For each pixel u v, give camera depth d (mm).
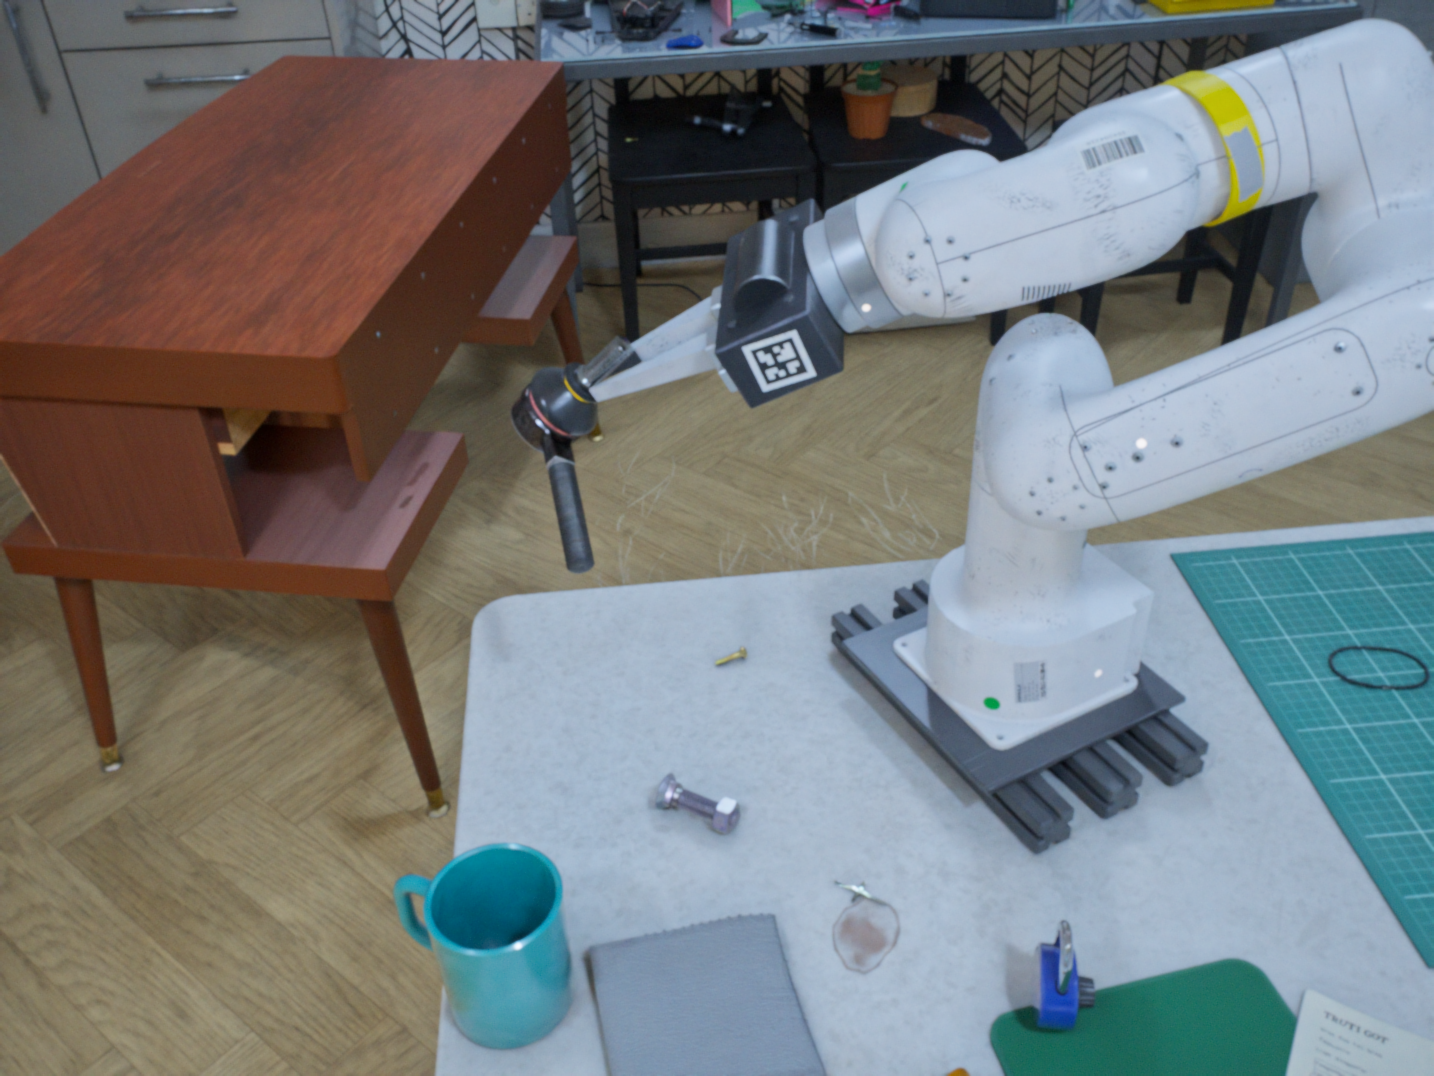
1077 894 875
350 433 1565
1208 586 1120
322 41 2571
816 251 796
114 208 1842
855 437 2710
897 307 798
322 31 2561
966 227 713
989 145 2750
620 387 871
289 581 1717
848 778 963
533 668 1070
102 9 2504
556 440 891
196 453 1615
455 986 768
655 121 2935
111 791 1992
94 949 1766
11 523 2562
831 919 865
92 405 1596
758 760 980
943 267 724
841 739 995
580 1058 792
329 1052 1631
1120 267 716
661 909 876
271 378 1510
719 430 2749
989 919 861
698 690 1043
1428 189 719
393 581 1710
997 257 716
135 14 2473
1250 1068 770
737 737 1000
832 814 936
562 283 2410
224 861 1876
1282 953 835
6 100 2583
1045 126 3306
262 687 2164
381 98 2185
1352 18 2454
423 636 2252
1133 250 706
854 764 974
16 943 1779
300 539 1740
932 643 962
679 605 1128
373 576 1690
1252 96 706
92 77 2572
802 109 3221
